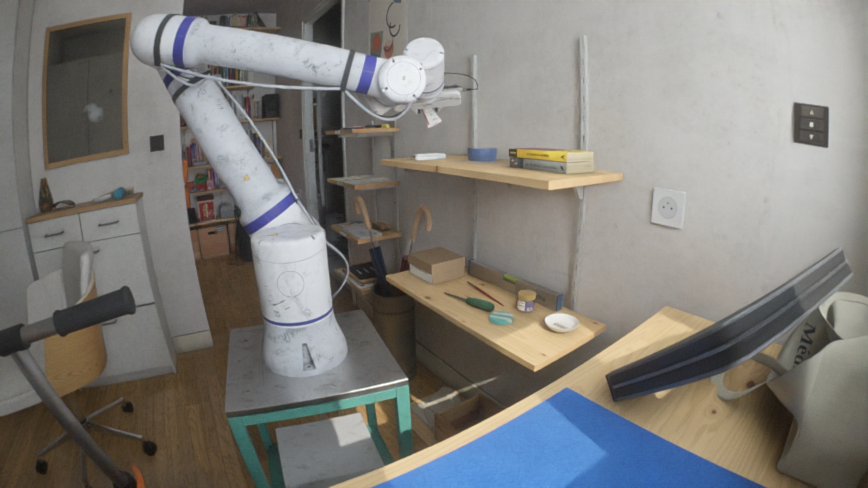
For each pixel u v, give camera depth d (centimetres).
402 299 163.3
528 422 47.4
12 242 103.9
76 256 97.7
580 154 84.3
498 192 128.4
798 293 29.9
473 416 142.9
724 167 67.1
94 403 125.9
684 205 76.2
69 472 82.3
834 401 25.6
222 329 215.5
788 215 55.9
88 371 87.2
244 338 89.3
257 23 346.6
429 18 143.0
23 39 93.3
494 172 85.7
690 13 64.6
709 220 72.0
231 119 82.4
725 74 62.1
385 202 197.0
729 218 67.8
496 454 42.0
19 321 108.5
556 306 106.9
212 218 352.3
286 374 75.2
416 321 189.5
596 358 61.5
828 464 22.7
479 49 123.6
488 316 106.7
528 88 109.8
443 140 148.8
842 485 20.4
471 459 41.4
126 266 142.0
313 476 81.7
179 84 73.8
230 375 73.4
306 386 72.4
